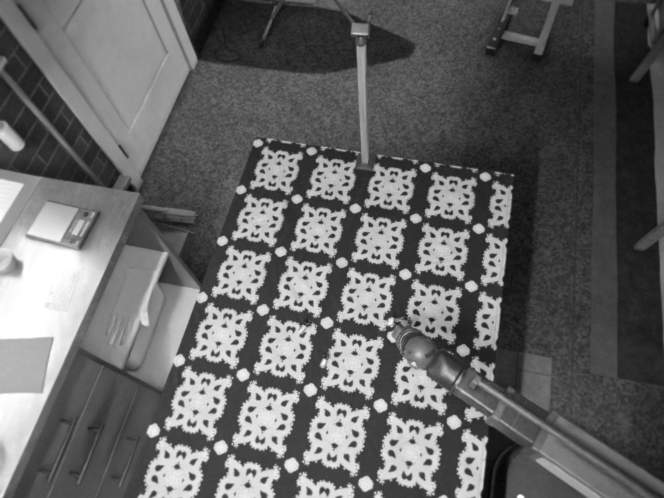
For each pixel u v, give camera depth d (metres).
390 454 1.322
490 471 1.904
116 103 2.441
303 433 1.360
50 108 2.021
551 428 1.024
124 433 1.793
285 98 2.914
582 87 2.803
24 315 1.441
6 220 1.584
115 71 2.394
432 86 2.879
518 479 1.736
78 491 1.578
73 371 1.455
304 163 1.744
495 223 1.594
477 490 1.272
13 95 1.838
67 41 2.053
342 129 2.788
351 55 3.026
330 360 1.441
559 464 1.021
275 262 1.587
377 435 1.345
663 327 2.199
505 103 2.790
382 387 1.398
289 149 1.775
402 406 1.373
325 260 1.578
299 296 1.532
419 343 1.159
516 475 1.742
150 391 1.930
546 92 2.804
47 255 1.522
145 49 2.597
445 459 1.308
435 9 3.147
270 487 1.307
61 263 1.507
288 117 2.851
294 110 2.871
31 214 1.591
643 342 2.177
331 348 1.455
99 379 1.588
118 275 1.934
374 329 1.471
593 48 2.921
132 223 1.586
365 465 1.315
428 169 1.699
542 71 2.872
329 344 1.461
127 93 2.512
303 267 1.573
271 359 1.453
